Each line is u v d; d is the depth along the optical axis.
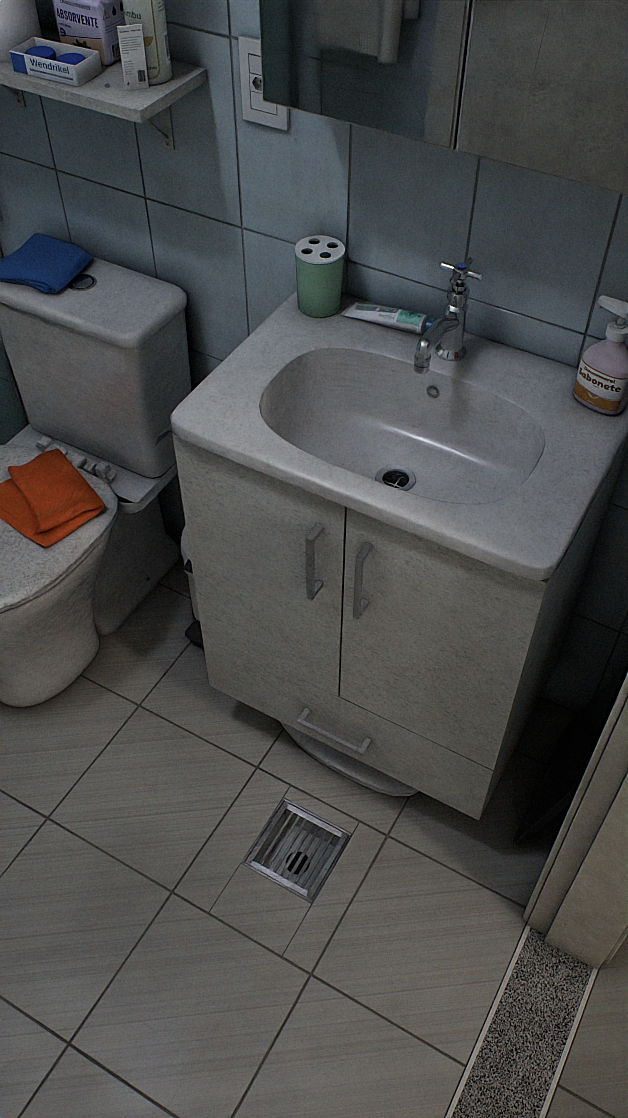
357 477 1.313
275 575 1.540
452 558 1.294
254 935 1.742
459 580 1.317
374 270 1.549
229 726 2.031
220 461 1.411
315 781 1.947
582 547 1.488
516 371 1.468
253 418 1.393
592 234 1.322
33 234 1.910
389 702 1.624
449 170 1.366
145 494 1.924
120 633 2.192
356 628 1.524
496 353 1.498
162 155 1.611
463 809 1.742
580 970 1.704
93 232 1.819
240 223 1.624
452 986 1.685
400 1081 1.586
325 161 1.459
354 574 1.372
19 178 1.823
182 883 1.805
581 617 1.849
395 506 1.276
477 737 1.558
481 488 1.477
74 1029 1.636
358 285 1.585
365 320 1.547
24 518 1.800
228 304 1.766
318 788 1.936
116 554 2.150
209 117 1.513
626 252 1.315
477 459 1.506
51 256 1.799
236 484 1.429
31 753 1.986
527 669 1.449
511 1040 1.628
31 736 2.013
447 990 1.681
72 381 1.849
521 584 1.259
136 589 2.236
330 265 1.485
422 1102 1.566
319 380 1.544
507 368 1.473
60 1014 1.652
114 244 1.812
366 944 1.732
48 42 1.448
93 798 1.920
